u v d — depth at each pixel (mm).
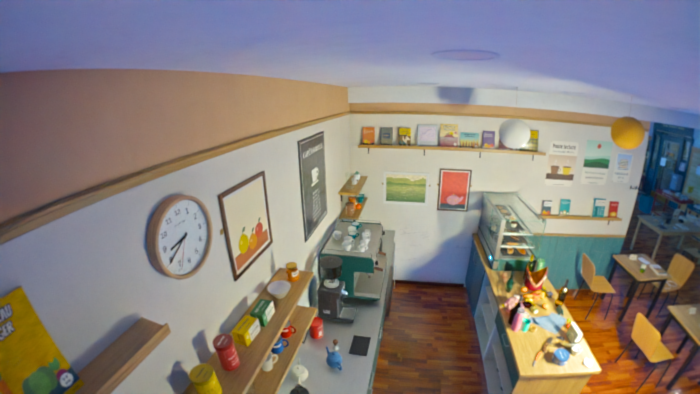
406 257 4117
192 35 480
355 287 2673
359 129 3722
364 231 2828
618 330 2614
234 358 1036
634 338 1962
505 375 2099
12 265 408
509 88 2669
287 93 1811
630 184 2942
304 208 2197
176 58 680
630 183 2939
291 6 383
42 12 213
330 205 2980
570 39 460
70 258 555
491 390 2225
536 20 384
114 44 427
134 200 763
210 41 551
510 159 3342
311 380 1775
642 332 1848
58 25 264
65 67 493
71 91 534
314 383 1750
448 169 3574
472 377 2521
